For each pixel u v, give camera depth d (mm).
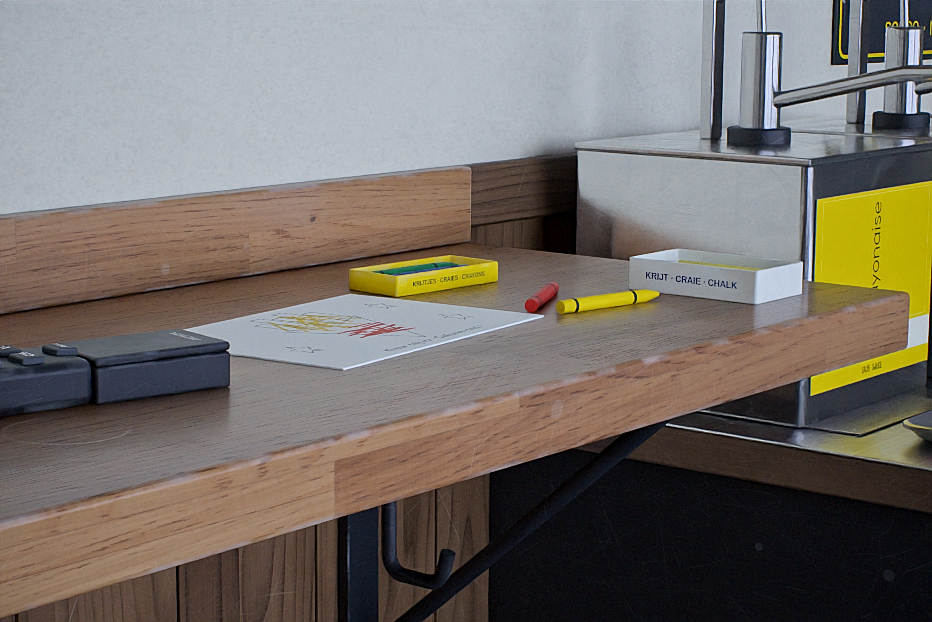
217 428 953
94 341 1040
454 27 1602
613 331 1219
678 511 1585
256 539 905
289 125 1468
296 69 1468
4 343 1166
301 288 1376
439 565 1046
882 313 1351
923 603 1462
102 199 1338
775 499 1529
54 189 1306
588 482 1418
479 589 1707
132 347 1024
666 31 1835
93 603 1371
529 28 1677
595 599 1647
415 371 1093
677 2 1844
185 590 1437
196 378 1034
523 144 1688
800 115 2039
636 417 1133
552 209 1709
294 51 1464
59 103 1302
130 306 1297
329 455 936
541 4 1686
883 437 1529
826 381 1570
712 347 1188
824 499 1502
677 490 1583
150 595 1411
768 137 1641
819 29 2050
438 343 1170
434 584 1050
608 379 1107
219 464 885
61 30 1297
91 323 1234
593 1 1743
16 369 972
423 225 1567
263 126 1448
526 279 1423
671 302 1328
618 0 1772
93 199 1332
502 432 1037
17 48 1271
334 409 996
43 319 1247
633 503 1611
